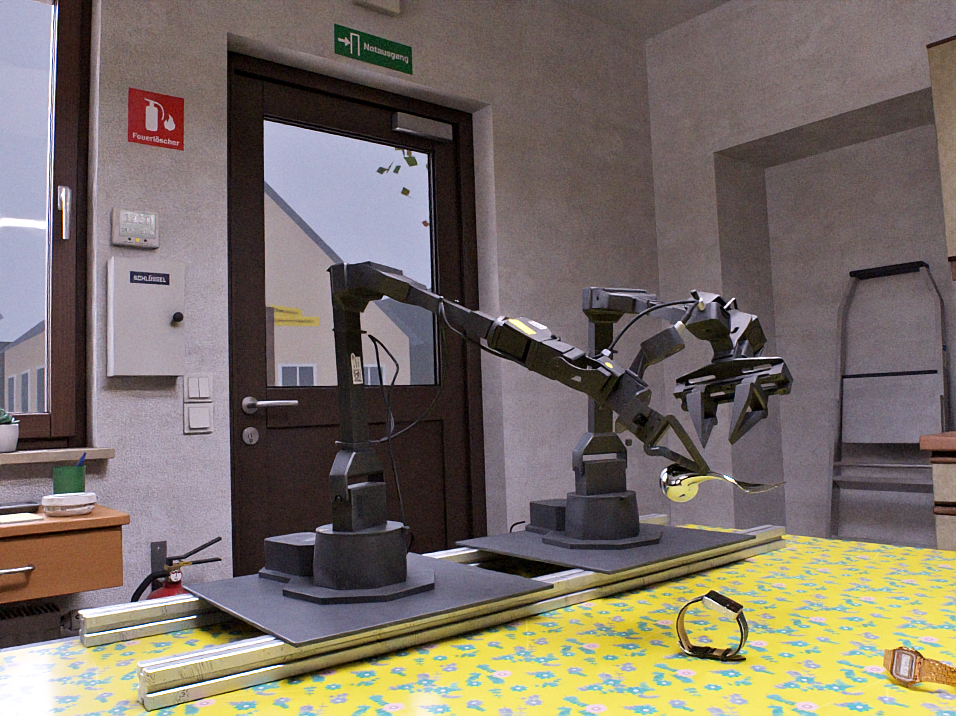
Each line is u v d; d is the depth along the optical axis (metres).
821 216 3.300
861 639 0.907
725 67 3.213
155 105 2.112
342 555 1.039
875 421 2.984
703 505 3.264
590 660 0.882
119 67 2.058
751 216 3.407
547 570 1.376
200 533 2.104
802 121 2.949
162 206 2.107
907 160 3.026
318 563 1.063
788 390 0.971
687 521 3.324
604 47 3.352
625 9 3.249
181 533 2.072
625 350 3.280
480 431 2.893
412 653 0.932
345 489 1.057
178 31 2.168
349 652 0.903
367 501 1.094
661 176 3.461
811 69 2.922
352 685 0.827
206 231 2.180
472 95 2.849
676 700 0.751
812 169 3.333
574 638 0.969
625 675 0.828
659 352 0.938
